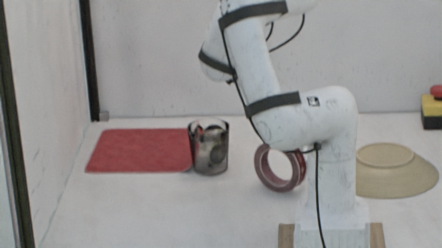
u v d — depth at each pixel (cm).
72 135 241.0
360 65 253.2
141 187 229.2
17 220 191.5
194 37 252.2
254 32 182.1
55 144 223.9
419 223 211.1
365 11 247.7
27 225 191.8
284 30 250.1
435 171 227.7
